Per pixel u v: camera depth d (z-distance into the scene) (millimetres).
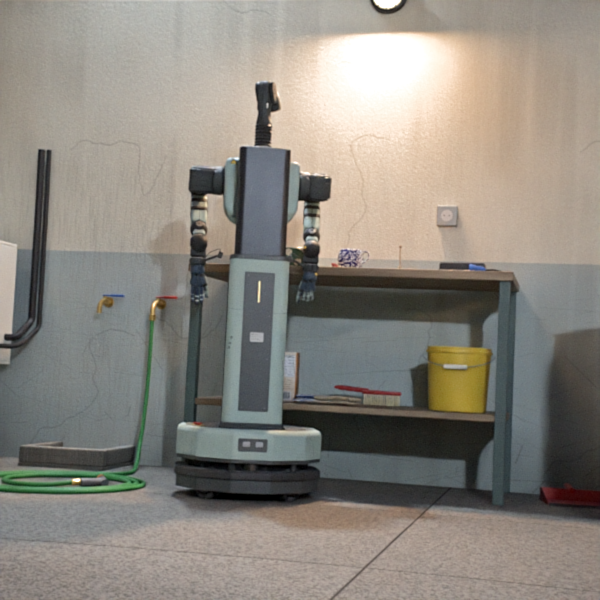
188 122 5199
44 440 5246
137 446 5145
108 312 5221
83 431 5207
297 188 4172
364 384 4935
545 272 4798
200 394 5097
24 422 5274
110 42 5310
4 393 5306
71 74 5342
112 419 5181
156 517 3435
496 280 4280
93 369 5218
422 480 4851
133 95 5267
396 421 4893
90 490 3960
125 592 2318
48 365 5268
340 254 4531
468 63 4932
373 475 4899
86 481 4167
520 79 4878
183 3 5243
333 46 5071
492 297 4839
